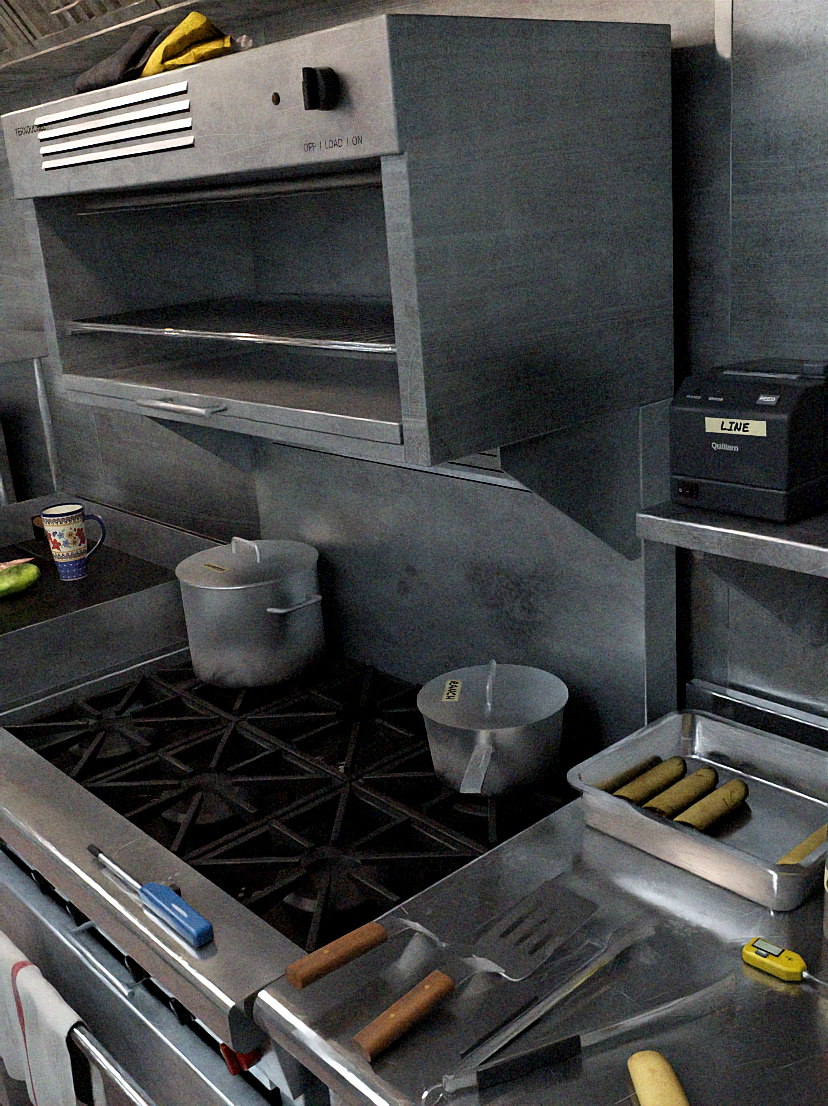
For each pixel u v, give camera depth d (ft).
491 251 3.922
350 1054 3.481
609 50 4.130
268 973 3.897
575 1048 3.376
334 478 6.394
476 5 5.197
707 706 5.114
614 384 4.494
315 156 3.886
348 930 4.555
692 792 4.612
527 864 4.360
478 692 5.119
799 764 4.630
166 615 6.908
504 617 5.611
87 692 6.516
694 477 3.918
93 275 5.985
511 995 3.673
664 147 4.434
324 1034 3.574
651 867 4.282
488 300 3.955
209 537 7.915
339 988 3.774
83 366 6.040
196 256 6.364
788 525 3.723
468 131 3.755
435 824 4.903
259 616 6.184
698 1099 3.202
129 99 4.681
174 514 8.752
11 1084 6.729
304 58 3.795
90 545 8.976
